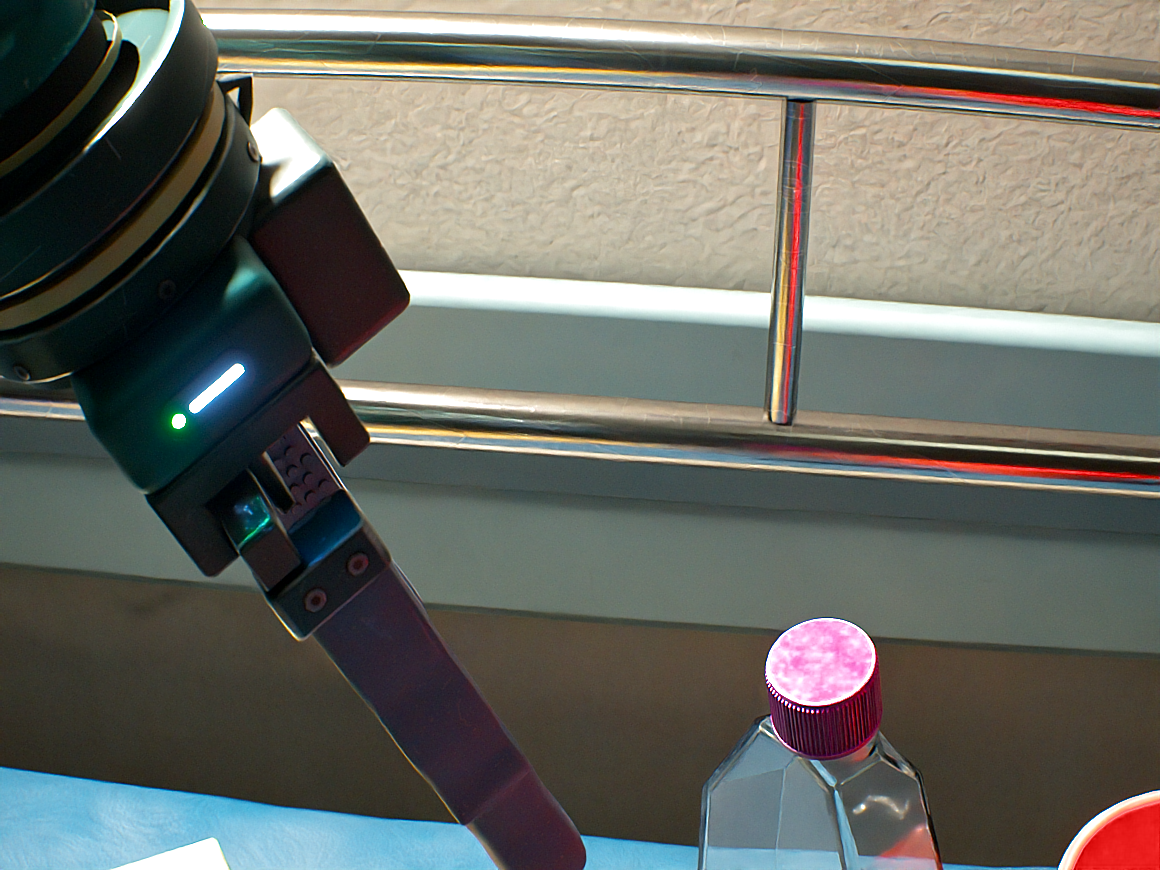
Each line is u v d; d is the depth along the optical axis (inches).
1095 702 30.92
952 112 21.80
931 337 27.01
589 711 32.19
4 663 33.37
